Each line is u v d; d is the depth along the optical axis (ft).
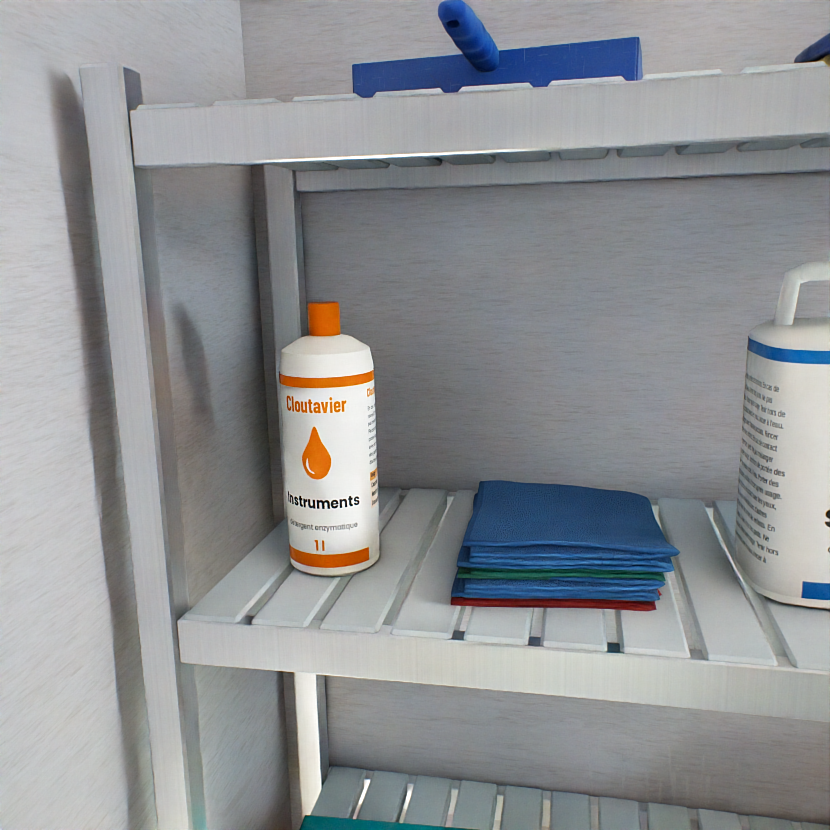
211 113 1.990
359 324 3.389
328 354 2.405
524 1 3.001
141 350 2.158
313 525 2.513
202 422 2.947
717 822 3.423
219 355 3.075
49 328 2.091
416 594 2.423
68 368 2.171
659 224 3.072
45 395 2.080
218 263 3.052
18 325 1.977
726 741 3.463
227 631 2.300
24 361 2.000
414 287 3.309
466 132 1.880
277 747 3.782
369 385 2.502
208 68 2.948
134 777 2.551
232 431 3.205
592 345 3.217
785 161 2.858
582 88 1.811
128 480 2.251
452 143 1.891
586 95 1.812
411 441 3.455
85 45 2.226
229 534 3.199
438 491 3.395
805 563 2.240
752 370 2.355
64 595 2.177
